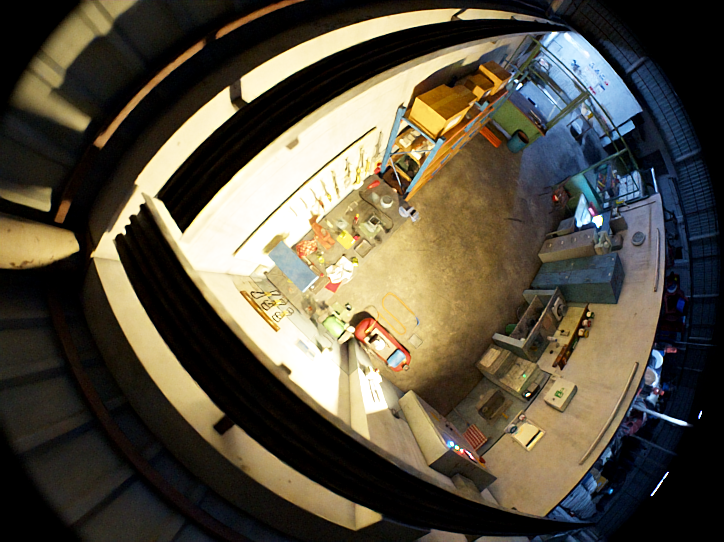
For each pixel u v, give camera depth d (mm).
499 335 3013
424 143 1882
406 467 438
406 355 2788
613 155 1420
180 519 208
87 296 429
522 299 3196
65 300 371
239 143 469
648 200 1034
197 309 485
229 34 409
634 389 580
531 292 2972
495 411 2266
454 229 3264
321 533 382
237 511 388
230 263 1486
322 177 1523
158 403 412
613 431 549
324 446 432
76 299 435
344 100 509
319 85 482
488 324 3172
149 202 480
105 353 417
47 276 274
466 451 1434
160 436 403
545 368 2072
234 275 1666
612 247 1803
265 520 385
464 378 3118
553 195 3273
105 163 426
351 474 435
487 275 3221
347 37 553
